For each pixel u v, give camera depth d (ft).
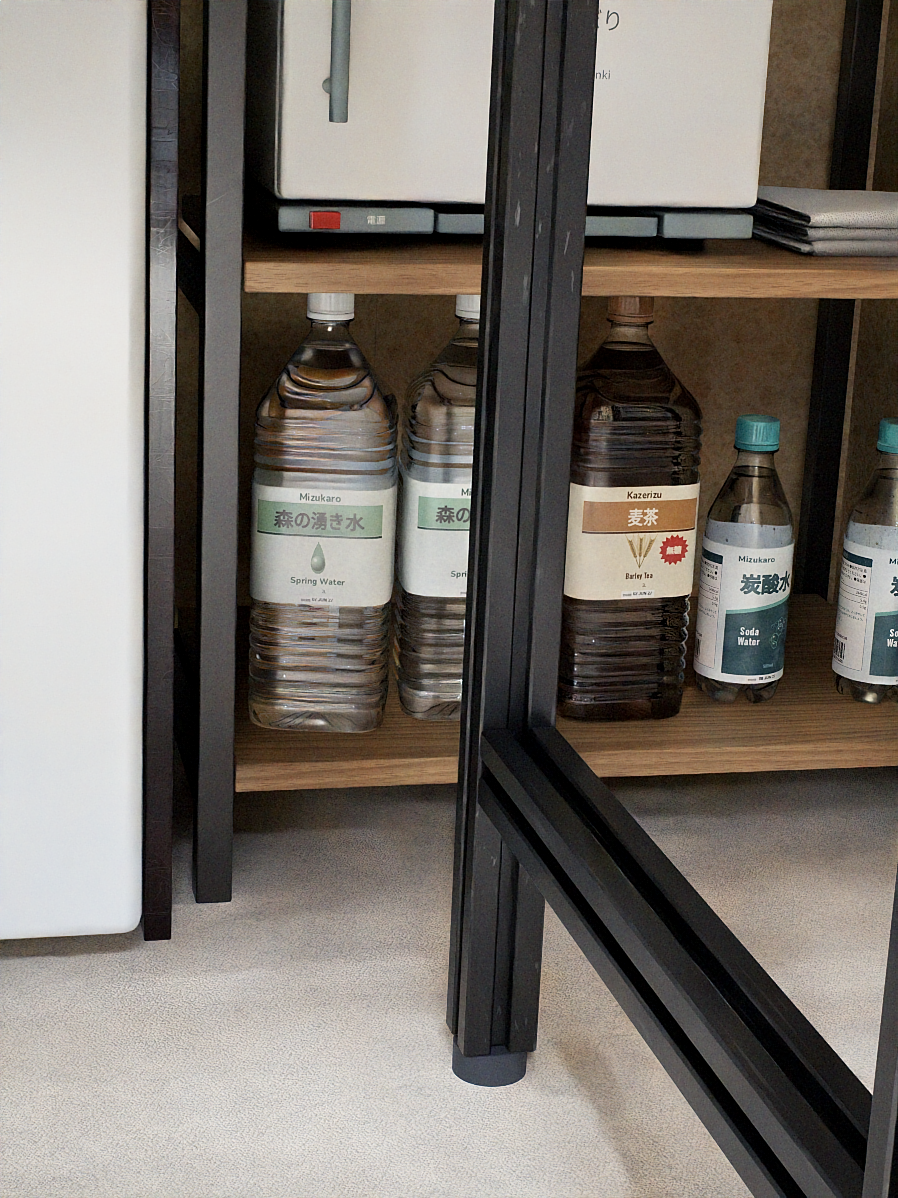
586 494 5.157
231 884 5.035
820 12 6.284
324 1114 4.153
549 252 3.874
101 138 4.087
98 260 4.147
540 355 3.926
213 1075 4.277
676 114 4.923
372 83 4.759
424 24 4.748
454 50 4.778
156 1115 4.123
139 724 4.433
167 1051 4.361
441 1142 4.074
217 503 4.777
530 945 4.214
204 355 4.683
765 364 6.544
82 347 4.186
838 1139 2.765
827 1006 4.675
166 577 4.612
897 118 6.284
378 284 4.727
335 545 5.046
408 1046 4.424
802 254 5.170
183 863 5.248
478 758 4.084
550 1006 4.619
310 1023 4.500
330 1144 4.050
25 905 4.473
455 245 5.052
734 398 6.553
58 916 4.495
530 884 4.178
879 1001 4.709
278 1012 4.540
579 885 3.507
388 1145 4.056
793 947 4.948
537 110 3.769
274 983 4.665
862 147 6.302
